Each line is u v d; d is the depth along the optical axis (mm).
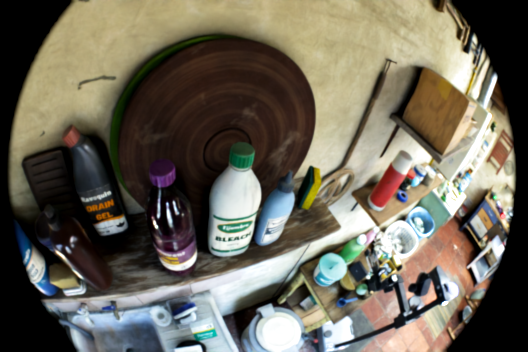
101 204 373
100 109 315
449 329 1546
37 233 257
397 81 615
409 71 607
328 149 689
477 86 1117
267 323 1190
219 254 475
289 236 557
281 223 484
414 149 1075
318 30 397
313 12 363
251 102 387
